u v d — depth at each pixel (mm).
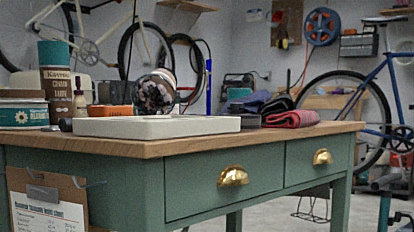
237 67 5605
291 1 5047
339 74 3126
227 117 984
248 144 961
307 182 1264
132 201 798
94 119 812
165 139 791
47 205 881
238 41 5528
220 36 5418
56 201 854
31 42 3610
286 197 4439
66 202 847
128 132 776
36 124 979
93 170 850
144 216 789
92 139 795
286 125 1108
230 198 976
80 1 3893
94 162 844
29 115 966
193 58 5110
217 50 5415
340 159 1409
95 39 4067
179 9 4807
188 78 5095
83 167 863
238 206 1012
